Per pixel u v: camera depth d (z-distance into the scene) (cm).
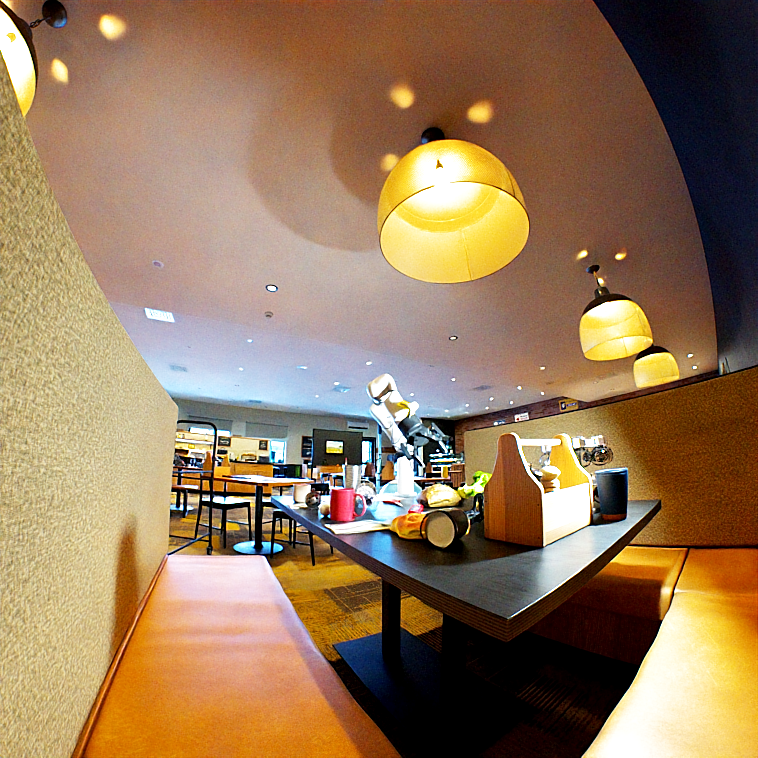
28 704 9.6
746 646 22.6
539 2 58.3
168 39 67.6
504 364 488.4
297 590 172.2
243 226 193.4
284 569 211.1
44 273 19.0
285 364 611.5
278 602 78.7
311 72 96.2
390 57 90.5
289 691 39.1
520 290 273.5
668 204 140.8
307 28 76.2
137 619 51.9
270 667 46.0
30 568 16.7
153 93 89.5
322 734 29.1
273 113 114.9
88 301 29.9
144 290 257.3
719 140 48.7
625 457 111.4
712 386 81.2
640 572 73.5
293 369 643.7
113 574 40.1
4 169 10.0
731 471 69.0
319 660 50.6
